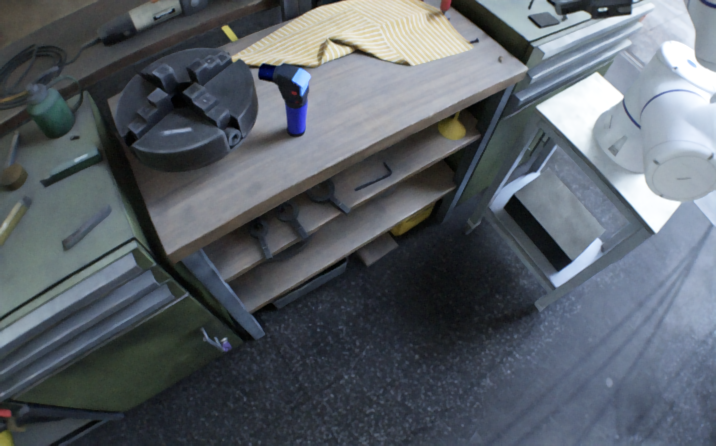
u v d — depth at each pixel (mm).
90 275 547
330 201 961
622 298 1474
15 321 499
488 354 1352
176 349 975
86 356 713
